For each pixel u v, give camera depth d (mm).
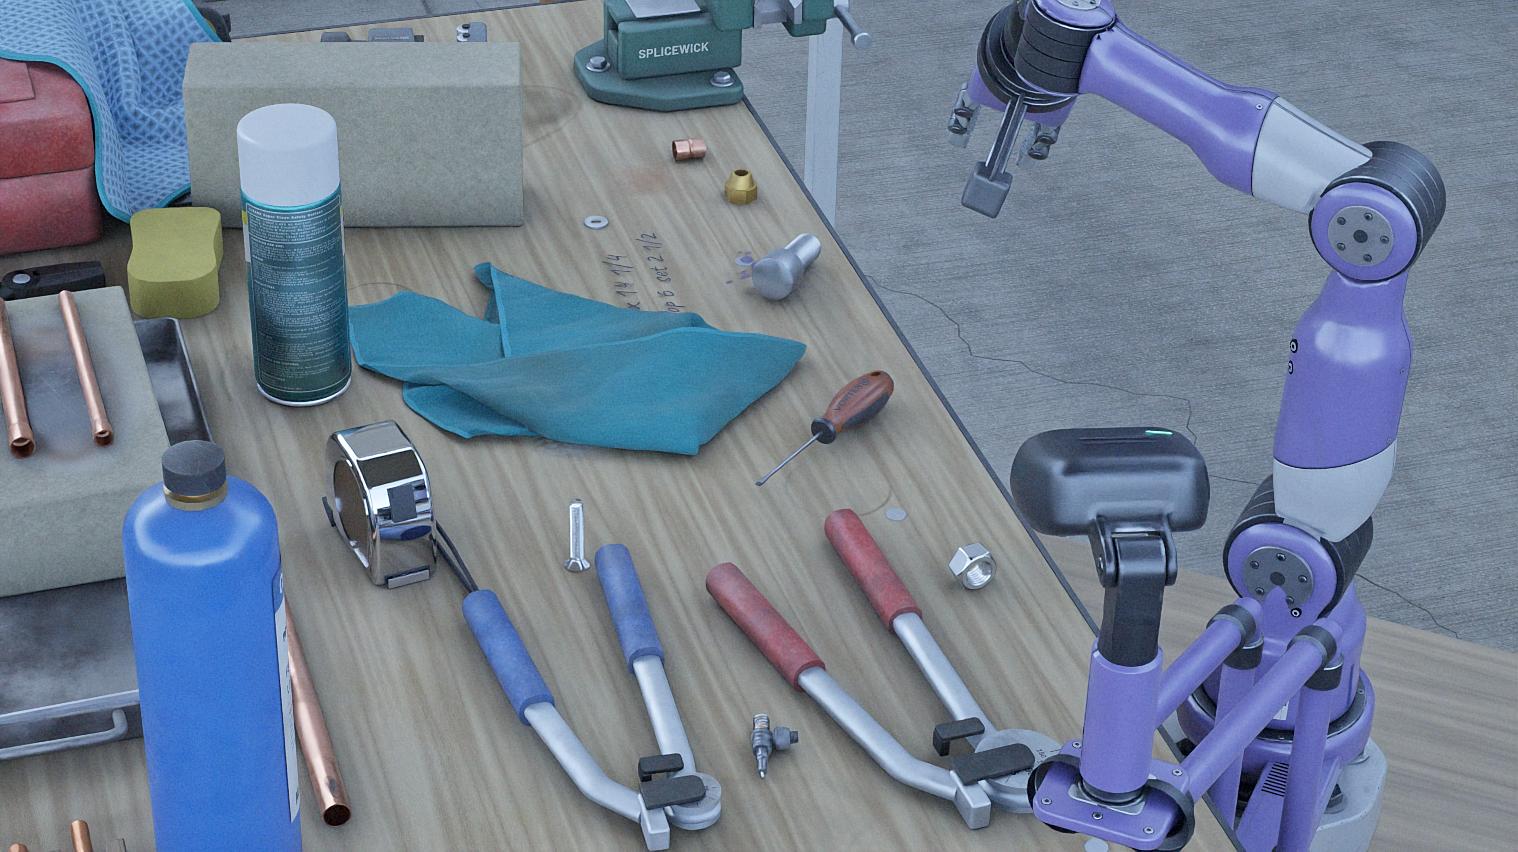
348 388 1967
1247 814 1794
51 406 1816
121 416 1810
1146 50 1698
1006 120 1827
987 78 1832
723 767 1657
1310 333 1719
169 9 2263
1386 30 4153
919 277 3567
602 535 1837
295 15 4112
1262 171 1676
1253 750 1834
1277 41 4117
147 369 1975
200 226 2078
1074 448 1400
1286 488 1765
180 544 1416
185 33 2269
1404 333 1715
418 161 2112
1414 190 1658
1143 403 3349
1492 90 4009
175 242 2059
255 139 1851
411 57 2109
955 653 1747
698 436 1902
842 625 1767
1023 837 1615
